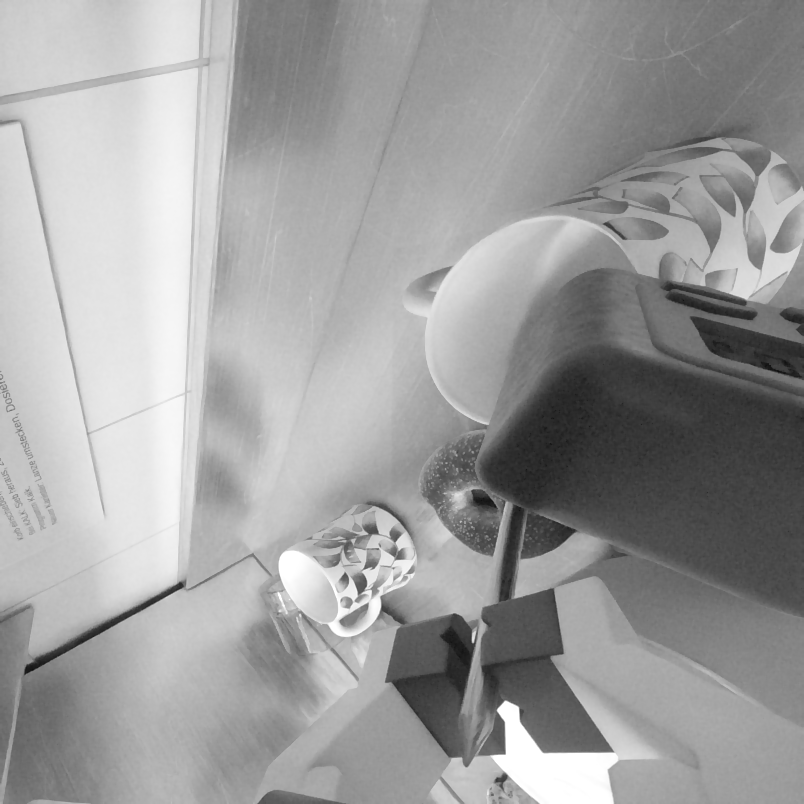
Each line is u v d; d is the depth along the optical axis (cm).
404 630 8.0
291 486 55.0
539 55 21.2
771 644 19.1
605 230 15.0
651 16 18.1
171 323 33.2
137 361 34.2
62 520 42.8
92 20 19.2
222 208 26.0
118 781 56.6
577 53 20.2
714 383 6.4
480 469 8.7
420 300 22.8
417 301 22.9
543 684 5.9
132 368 34.4
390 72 25.2
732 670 18.5
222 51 21.0
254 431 45.7
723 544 7.0
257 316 33.9
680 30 17.7
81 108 21.2
